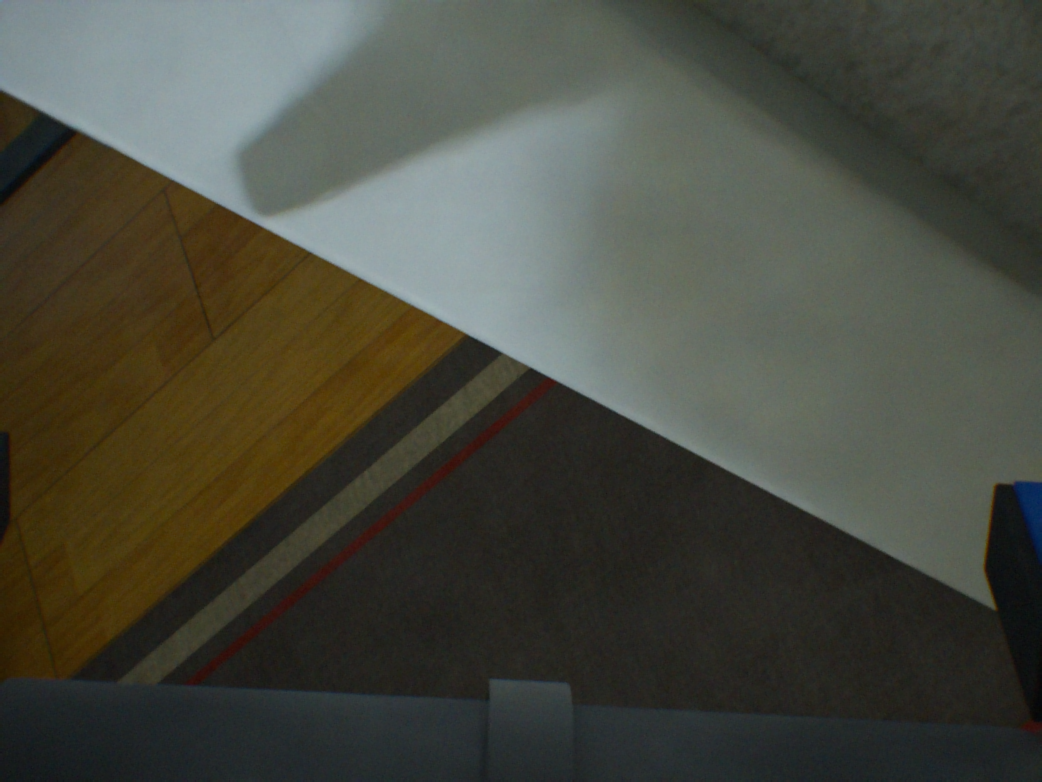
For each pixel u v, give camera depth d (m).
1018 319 0.423
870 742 0.154
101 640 2.516
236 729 0.151
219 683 2.394
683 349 0.404
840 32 0.396
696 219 0.384
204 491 2.494
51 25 0.325
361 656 2.298
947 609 1.953
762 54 0.393
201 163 0.348
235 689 0.160
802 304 0.405
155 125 0.341
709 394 0.413
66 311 2.706
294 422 2.449
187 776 0.146
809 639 2.019
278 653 2.360
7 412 2.712
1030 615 0.279
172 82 0.337
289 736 0.150
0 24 0.323
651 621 2.117
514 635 2.199
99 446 2.607
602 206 0.376
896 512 0.451
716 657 2.067
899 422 0.433
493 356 2.314
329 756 0.148
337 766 0.148
